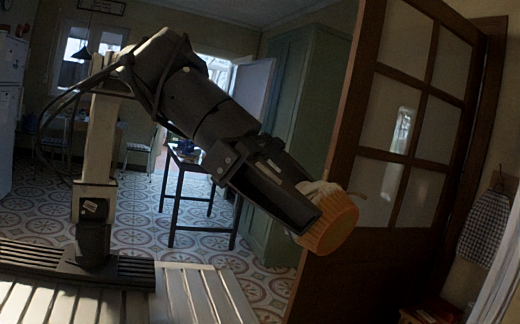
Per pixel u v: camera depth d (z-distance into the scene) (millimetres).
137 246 2538
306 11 3712
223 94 298
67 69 4309
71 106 4371
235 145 263
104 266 617
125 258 699
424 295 1713
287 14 4100
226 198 4563
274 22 4591
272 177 243
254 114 2907
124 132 4750
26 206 2619
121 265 660
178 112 291
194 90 288
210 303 672
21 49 2418
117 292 603
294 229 250
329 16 3241
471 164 1576
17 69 2436
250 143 254
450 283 1580
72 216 563
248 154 236
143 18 4469
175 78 291
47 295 516
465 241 1491
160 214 3378
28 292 501
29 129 3739
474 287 1431
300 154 2597
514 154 1347
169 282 696
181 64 311
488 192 1420
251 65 3155
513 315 1178
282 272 2676
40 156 455
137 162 4919
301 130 2554
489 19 1493
